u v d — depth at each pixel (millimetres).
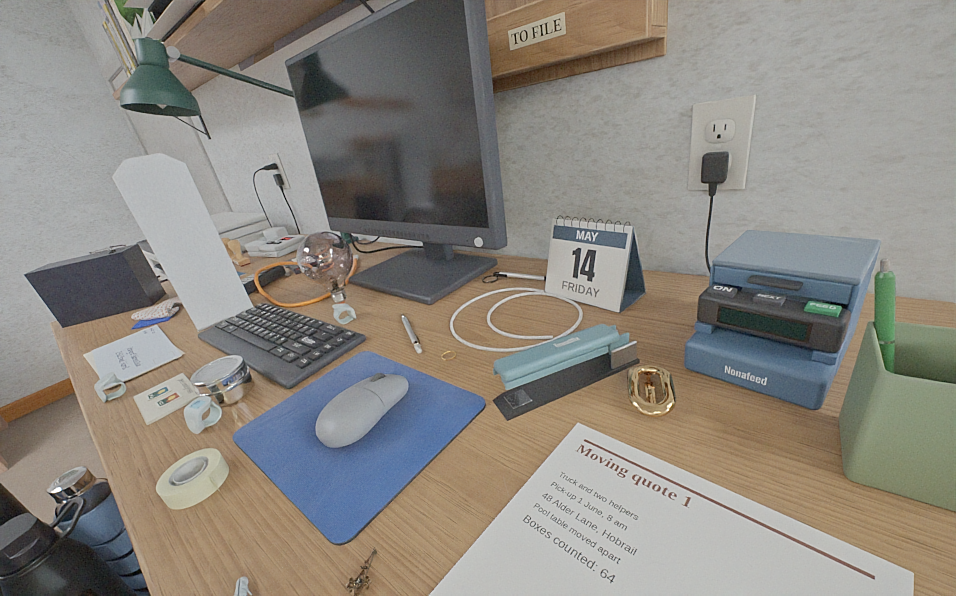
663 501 288
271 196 1466
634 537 269
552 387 417
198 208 699
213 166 1699
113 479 415
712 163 520
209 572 302
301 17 878
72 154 2077
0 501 496
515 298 633
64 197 2080
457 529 298
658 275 617
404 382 437
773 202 517
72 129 2062
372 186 725
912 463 251
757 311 358
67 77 2019
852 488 274
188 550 323
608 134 611
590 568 257
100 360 689
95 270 879
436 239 660
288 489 357
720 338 391
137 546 335
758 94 480
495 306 612
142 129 2113
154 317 830
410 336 566
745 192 532
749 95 482
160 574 308
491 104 512
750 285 381
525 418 390
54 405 2125
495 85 686
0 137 1889
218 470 380
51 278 861
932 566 227
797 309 341
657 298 554
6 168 1918
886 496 266
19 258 1997
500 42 579
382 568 282
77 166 2098
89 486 535
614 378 420
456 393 437
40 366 2115
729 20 467
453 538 292
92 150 2130
